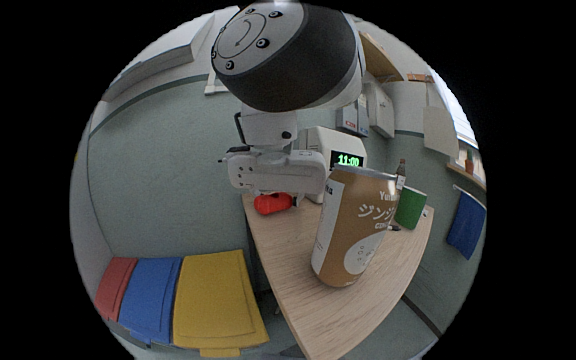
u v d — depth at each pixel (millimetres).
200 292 263
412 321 248
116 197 209
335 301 95
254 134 155
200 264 361
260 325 209
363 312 75
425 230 185
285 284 119
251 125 147
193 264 354
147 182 270
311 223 240
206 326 176
